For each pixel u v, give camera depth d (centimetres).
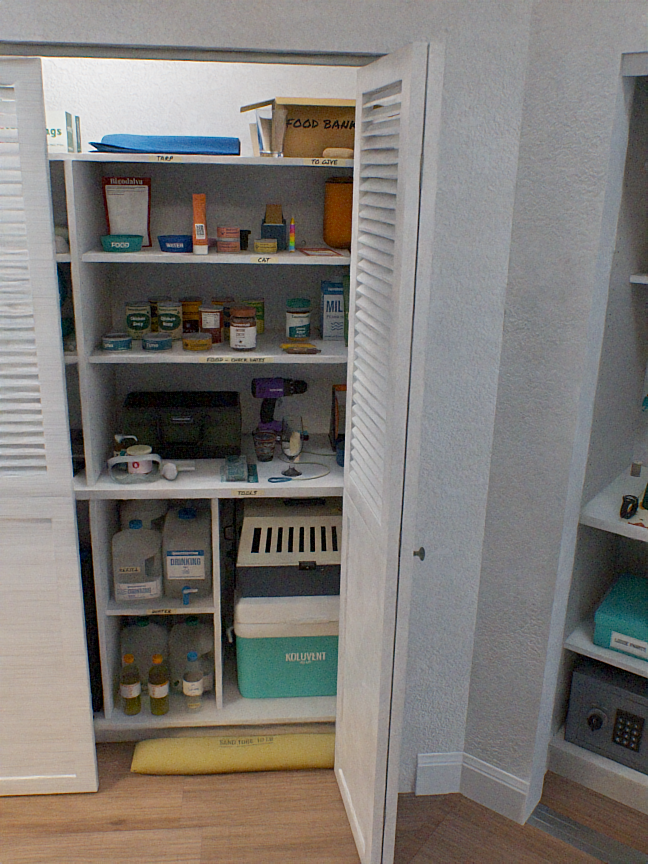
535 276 188.5
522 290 191.3
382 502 176.2
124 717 253.1
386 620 179.8
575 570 227.4
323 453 258.9
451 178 184.5
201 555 247.4
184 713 255.7
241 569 249.4
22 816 225.8
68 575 211.6
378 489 181.4
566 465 194.9
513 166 184.9
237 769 242.4
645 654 224.1
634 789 232.1
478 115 180.7
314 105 207.6
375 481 185.1
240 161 209.4
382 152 172.4
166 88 240.6
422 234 154.1
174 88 240.8
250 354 228.1
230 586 294.3
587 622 244.2
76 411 268.8
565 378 189.9
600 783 238.5
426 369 198.2
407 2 172.2
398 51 151.7
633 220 205.4
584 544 229.5
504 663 219.4
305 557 250.1
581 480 203.9
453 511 210.9
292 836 221.5
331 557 250.9
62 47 172.9
